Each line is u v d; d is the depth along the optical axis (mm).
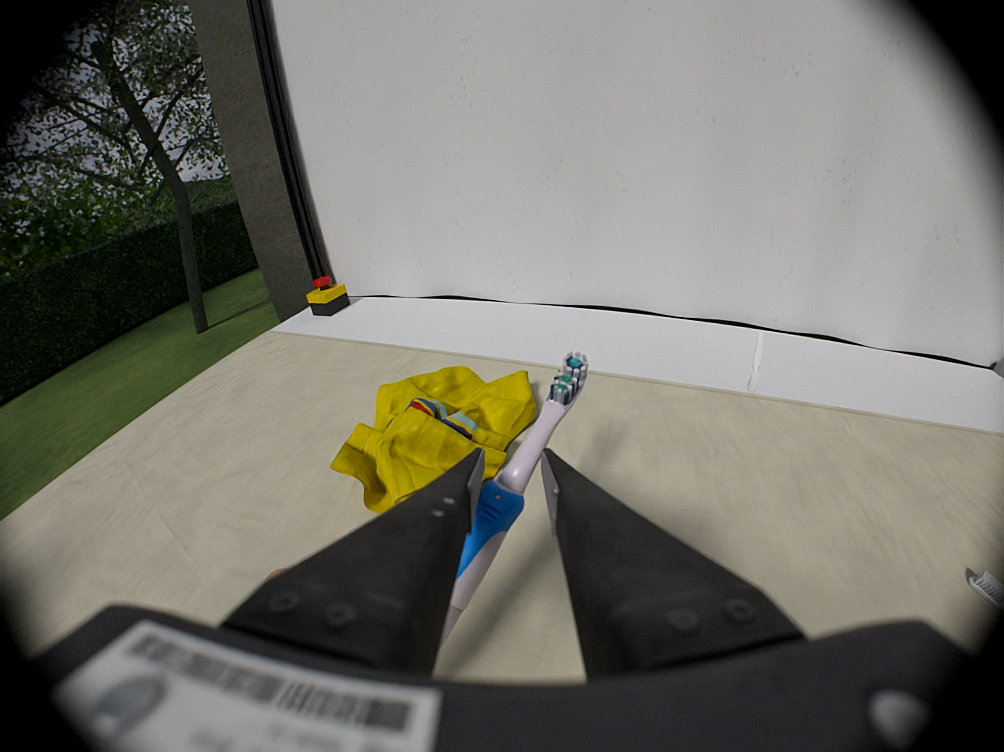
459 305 662
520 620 193
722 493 250
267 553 240
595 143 446
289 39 480
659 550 60
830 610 150
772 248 417
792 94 294
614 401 371
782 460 264
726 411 332
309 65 500
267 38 470
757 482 251
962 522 156
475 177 541
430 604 55
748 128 344
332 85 518
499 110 455
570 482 109
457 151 528
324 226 734
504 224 565
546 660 169
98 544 229
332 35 457
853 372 352
